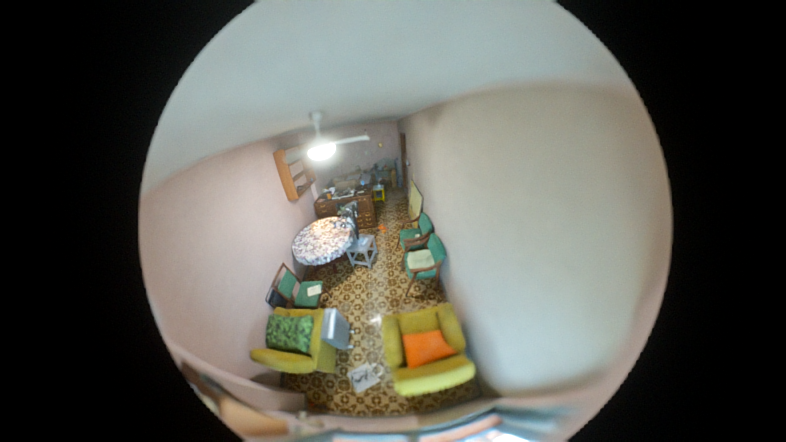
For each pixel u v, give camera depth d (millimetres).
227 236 1015
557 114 351
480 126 924
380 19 164
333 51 277
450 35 233
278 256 1962
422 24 191
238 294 1014
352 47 282
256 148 1468
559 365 338
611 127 143
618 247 199
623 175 154
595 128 210
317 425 440
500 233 951
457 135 1290
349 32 198
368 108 1745
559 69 197
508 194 820
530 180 626
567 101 275
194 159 461
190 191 507
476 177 1146
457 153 1377
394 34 240
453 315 1481
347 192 3420
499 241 969
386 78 658
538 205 602
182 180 392
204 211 702
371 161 6006
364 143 5542
